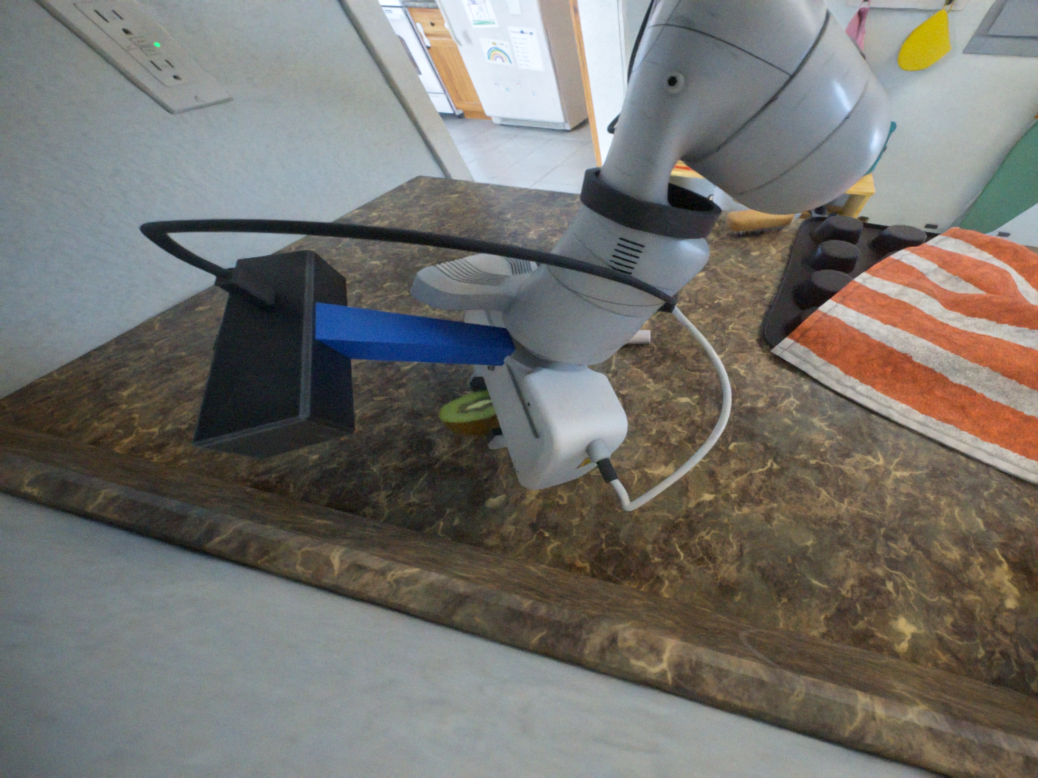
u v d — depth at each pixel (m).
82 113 0.308
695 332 0.196
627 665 0.132
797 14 0.097
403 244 0.475
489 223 0.515
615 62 1.230
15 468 0.177
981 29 1.202
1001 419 0.302
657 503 0.257
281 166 0.445
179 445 0.281
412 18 2.677
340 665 0.101
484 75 2.813
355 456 0.277
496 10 2.410
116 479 0.185
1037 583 0.227
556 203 0.558
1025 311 0.335
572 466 0.196
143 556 0.141
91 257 0.333
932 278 0.402
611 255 0.151
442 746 0.080
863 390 0.319
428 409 0.306
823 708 0.125
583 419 0.190
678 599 0.219
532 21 2.422
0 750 0.057
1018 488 0.267
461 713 0.093
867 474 0.273
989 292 0.388
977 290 0.392
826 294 0.384
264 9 0.392
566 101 2.955
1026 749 0.120
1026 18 1.154
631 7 1.180
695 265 0.166
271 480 0.264
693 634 0.153
